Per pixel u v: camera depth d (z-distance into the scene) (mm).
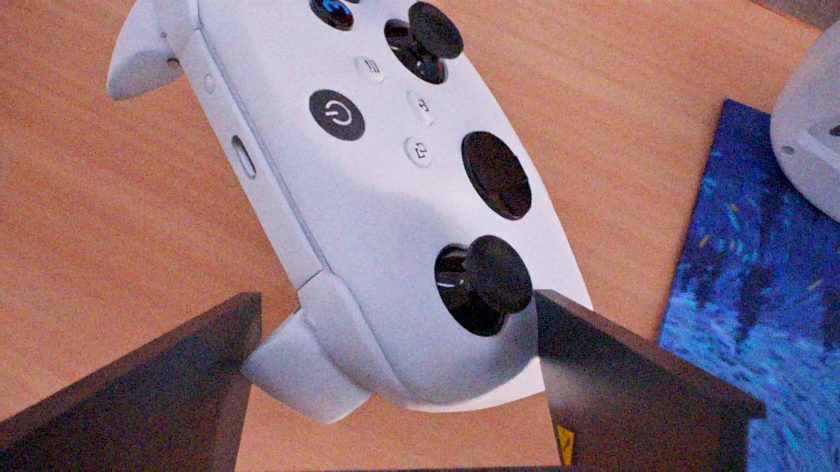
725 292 190
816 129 173
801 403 183
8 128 194
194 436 81
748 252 193
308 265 93
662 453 63
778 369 185
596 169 201
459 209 115
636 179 201
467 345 99
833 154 175
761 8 219
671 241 197
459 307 101
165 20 104
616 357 76
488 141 130
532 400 182
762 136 203
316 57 106
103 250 186
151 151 194
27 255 184
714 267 192
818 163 177
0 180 189
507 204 125
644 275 193
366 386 96
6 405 174
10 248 185
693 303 189
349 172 97
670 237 197
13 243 185
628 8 216
